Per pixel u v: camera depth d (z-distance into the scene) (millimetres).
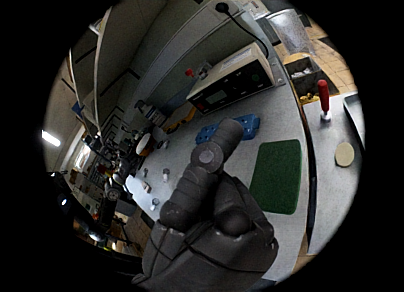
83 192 2986
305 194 111
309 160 743
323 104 183
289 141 141
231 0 204
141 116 1012
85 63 430
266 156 157
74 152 3174
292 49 1243
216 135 58
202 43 407
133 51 450
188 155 369
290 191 107
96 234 301
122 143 1659
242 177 203
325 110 189
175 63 482
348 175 114
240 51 313
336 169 145
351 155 116
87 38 278
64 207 175
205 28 319
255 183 147
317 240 99
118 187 401
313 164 451
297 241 81
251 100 305
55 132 1406
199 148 55
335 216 99
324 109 190
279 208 105
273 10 1712
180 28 335
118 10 128
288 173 121
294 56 1059
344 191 108
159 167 473
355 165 106
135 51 471
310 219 418
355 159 110
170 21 335
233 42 370
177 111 696
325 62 912
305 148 143
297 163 118
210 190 51
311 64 756
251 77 258
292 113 192
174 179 347
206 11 259
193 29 330
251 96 309
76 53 282
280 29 1069
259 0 1518
